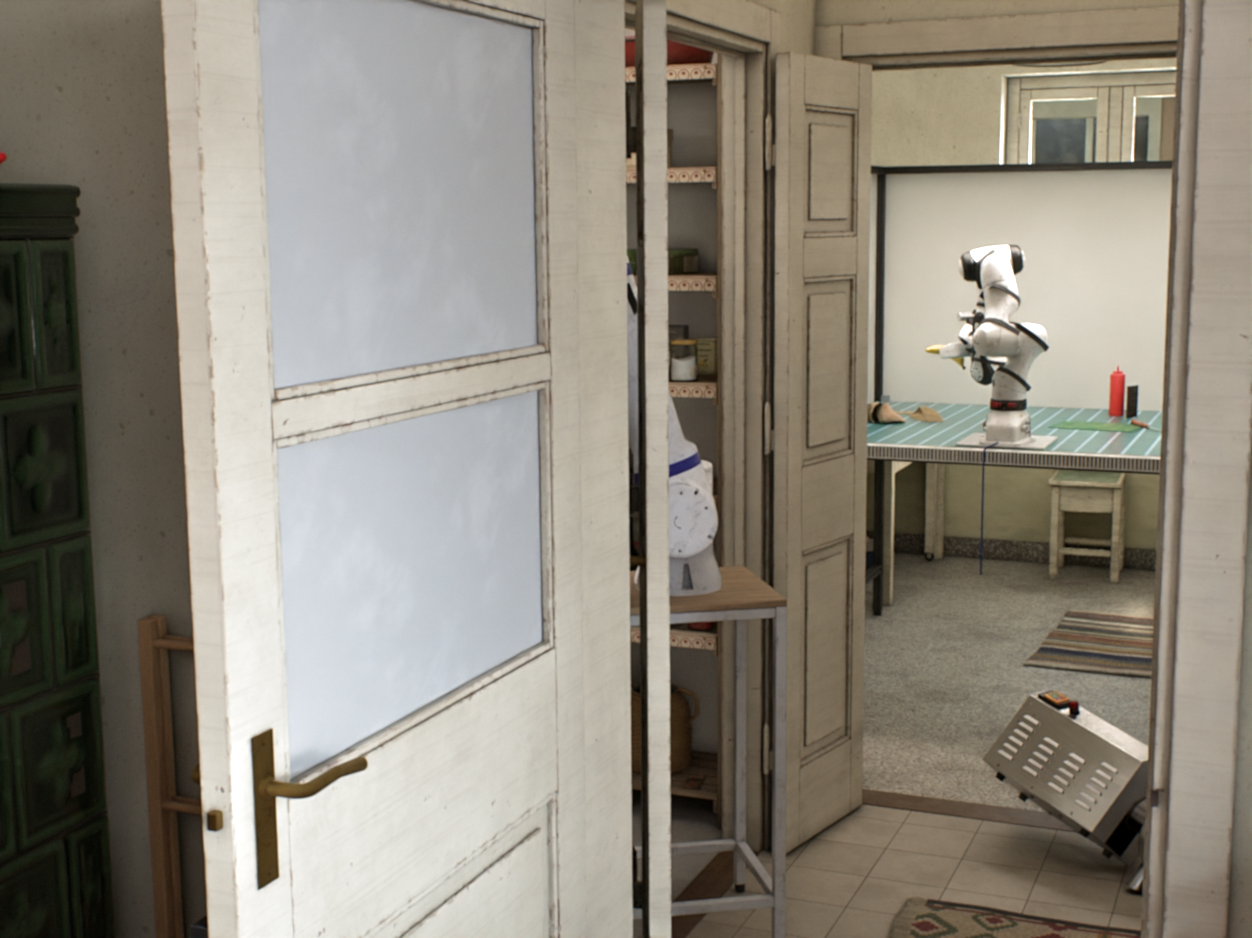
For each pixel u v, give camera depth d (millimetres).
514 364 2264
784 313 4061
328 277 1858
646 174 2770
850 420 4395
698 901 3673
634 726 4602
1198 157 2095
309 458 1840
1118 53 4103
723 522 4232
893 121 7842
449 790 2151
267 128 1736
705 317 4622
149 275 2769
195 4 1587
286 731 1799
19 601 2649
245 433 1697
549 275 2354
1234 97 2068
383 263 1966
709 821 4530
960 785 4799
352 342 1911
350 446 1918
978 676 5935
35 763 2700
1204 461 2145
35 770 2699
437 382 2066
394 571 2026
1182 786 2216
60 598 2728
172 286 2754
